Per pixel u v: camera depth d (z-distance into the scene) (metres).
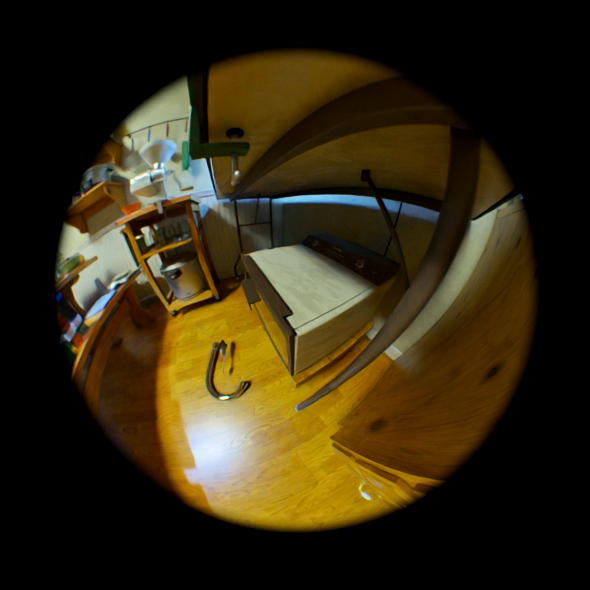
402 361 0.448
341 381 0.240
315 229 0.923
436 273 0.065
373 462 0.074
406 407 0.154
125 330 0.537
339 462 0.221
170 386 0.390
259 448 0.273
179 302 0.770
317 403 0.457
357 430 0.215
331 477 0.166
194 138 0.055
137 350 0.463
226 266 1.255
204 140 0.075
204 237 0.907
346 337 0.416
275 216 1.248
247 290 0.341
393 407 0.196
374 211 0.496
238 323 0.829
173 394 0.363
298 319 0.226
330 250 0.476
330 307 0.253
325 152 0.150
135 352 0.445
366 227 0.570
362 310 0.336
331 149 0.136
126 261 0.550
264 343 0.721
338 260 0.439
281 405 0.446
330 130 0.058
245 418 0.376
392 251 0.495
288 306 0.252
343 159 0.168
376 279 0.333
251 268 0.361
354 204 0.572
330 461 0.230
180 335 0.672
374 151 0.110
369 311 0.405
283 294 0.283
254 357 0.641
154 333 0.624
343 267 0.409
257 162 0.191
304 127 0.072
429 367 0.199
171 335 0.654
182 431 0.234
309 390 0.510
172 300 0.779
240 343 0.704
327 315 0.235
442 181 0.095
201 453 0.185
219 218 0.957
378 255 0.409
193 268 0.764
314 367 0.380
